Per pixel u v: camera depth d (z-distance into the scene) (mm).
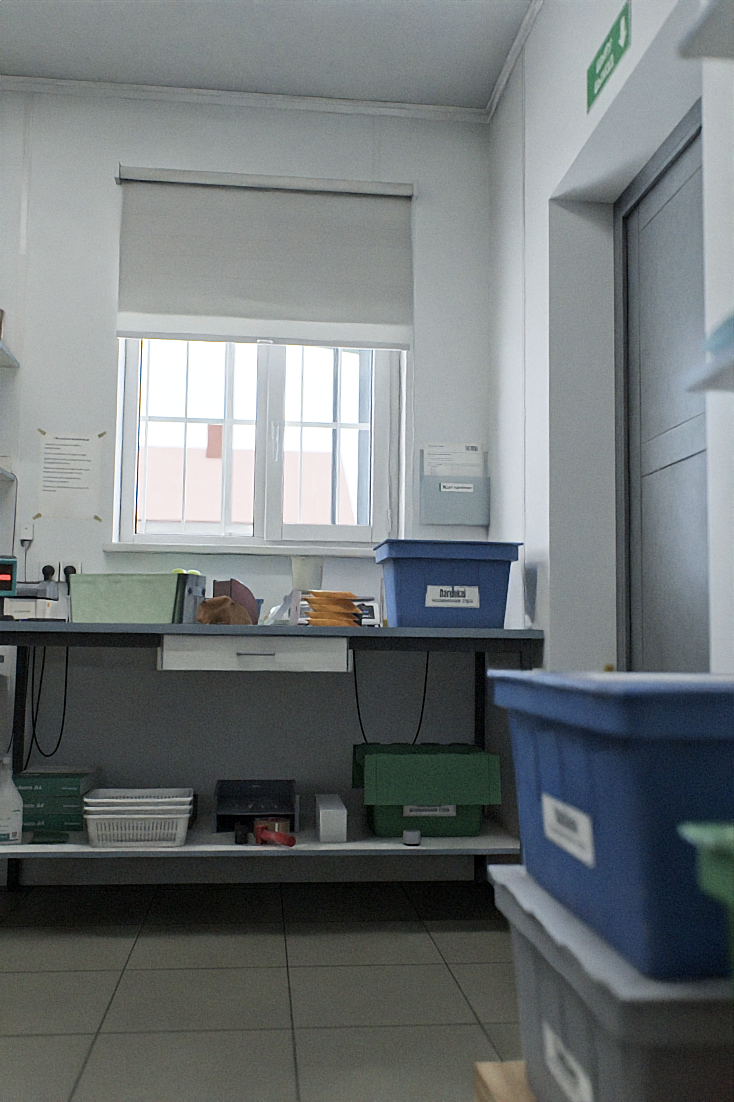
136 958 2546
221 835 2927
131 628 2689
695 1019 1021
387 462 3659
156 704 3377
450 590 2872
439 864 3431
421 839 2908
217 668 2716
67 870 3303
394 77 3460
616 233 2858
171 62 3389
